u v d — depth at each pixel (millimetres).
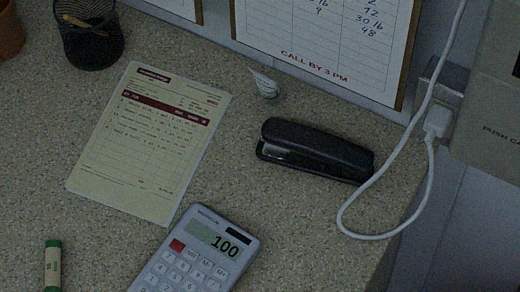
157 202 1310
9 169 1335
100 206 1310
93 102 1381
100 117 1370
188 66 1406
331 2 1149
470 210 1463
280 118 1367
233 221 1299
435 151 1344
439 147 1367
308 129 1294
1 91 1391
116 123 1364
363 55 1202
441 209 1502
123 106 1376
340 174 1320
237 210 1306
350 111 1372
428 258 1655
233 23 1286
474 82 976
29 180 1327
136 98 1382
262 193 1317
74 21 1281
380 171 1205
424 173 1330
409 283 1771
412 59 1235
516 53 908
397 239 1580
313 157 1290
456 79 1185
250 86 1391
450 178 1418
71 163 1338
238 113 1371
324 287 1257
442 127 1187
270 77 1313
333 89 1379
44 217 1303
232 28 1296
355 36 1179
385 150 1344
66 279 1263
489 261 1561
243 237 1267
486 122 1019
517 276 1556
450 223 1523
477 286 1652
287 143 1286
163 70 1404
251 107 1376
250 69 1286
